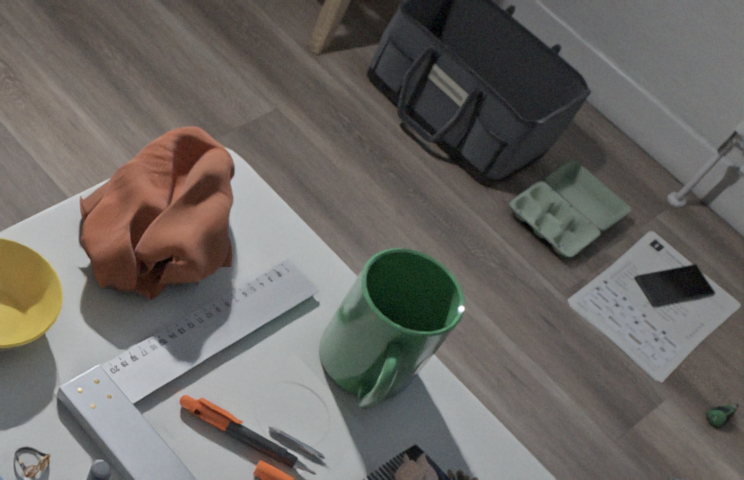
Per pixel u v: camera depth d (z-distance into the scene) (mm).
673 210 2128
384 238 1967
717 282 2050
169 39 2133
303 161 2029
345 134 2082
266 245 926
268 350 872
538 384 1859
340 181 2019
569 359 1898
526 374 1866
